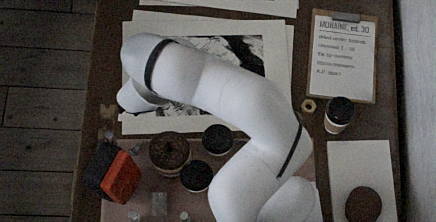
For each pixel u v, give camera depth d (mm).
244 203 828
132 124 1334
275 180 847
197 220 1293
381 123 1419
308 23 1472
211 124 1359
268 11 1463
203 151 1340
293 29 1460
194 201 1304
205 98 851
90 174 1132
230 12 1453
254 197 832
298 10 1479
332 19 1474
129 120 1336
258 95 794
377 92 1441
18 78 1973
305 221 1229
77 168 1293
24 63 1990
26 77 1977
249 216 846
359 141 1388
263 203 853
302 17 1475
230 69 844
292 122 835
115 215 1271
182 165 1253
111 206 1277
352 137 1398
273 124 812
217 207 838
